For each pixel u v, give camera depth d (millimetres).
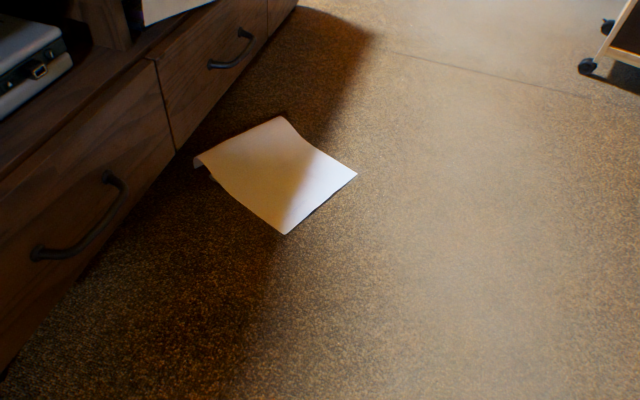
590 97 1135
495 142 970
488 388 602
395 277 710
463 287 709
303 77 1070
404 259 735
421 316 667
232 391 569
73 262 529
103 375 567
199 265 691
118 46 568
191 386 568
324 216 781
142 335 607
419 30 1294
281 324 638
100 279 658
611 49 1131
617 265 769
